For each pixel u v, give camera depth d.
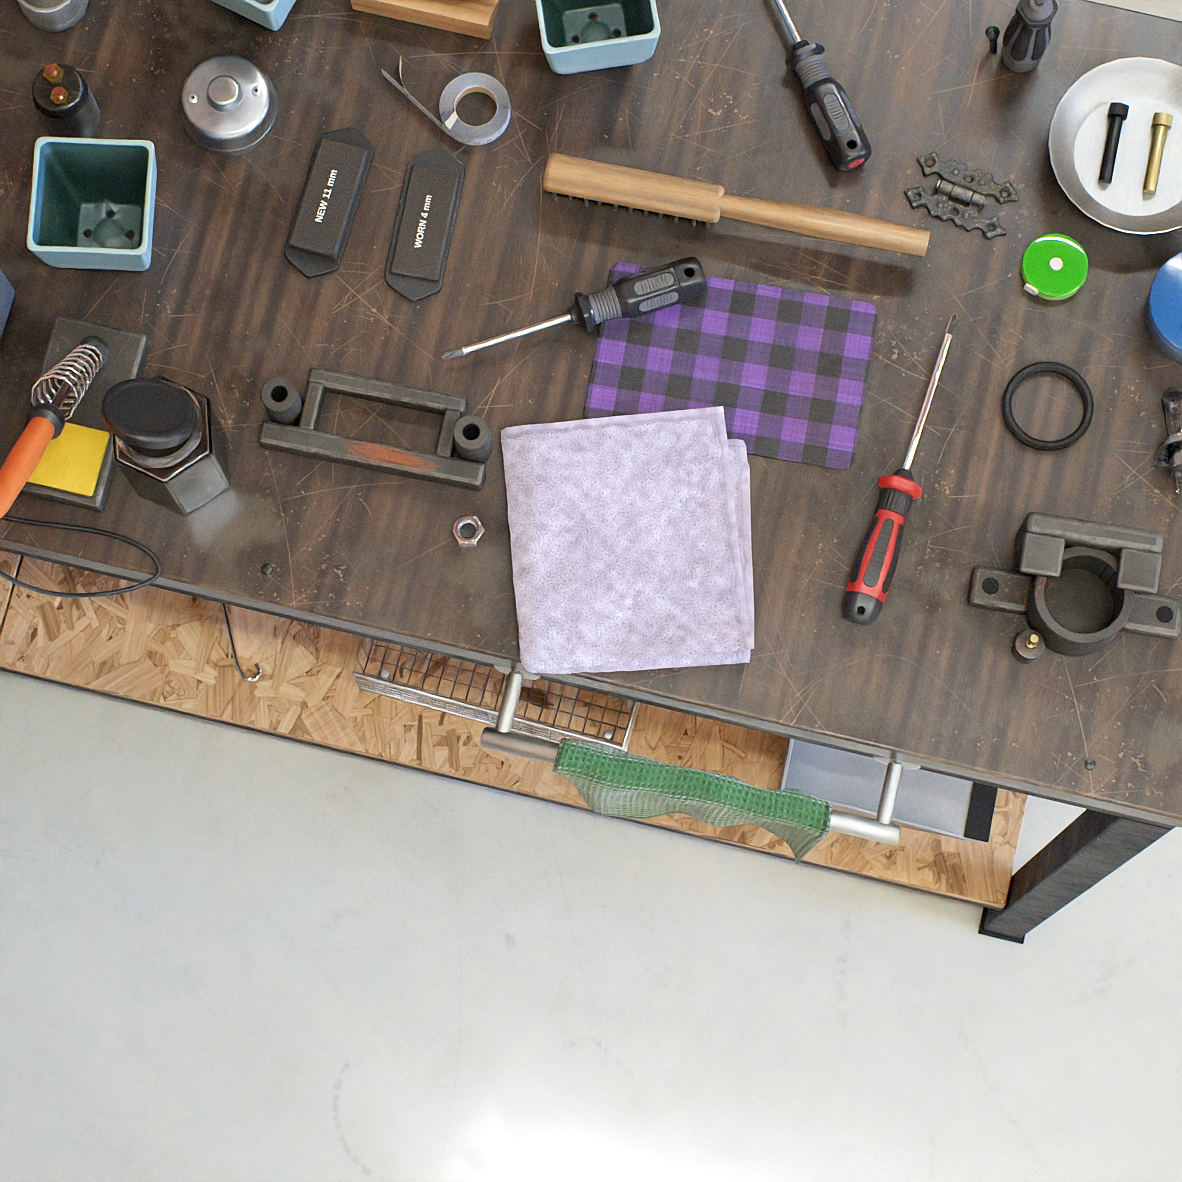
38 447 2.090
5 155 2.272
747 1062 3.071
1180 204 2.241
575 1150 3.054
